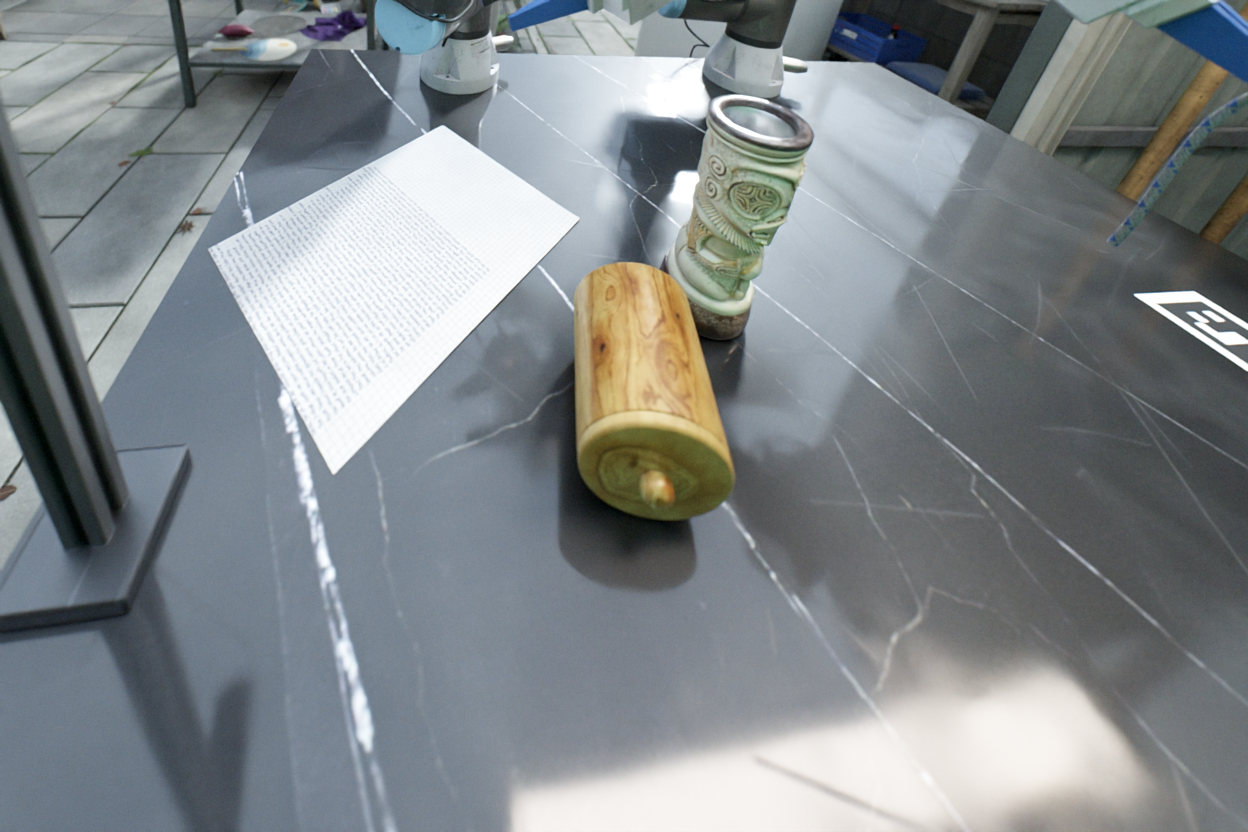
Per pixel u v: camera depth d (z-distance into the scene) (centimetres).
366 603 22.6
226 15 291.7
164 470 25.6
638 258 43.2
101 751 18.5
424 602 22.8
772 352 36.0
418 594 23.0
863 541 26.3
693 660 21.8
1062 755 20.3
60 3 286.6
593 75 77.1
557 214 47.3
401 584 23.2
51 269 18.7
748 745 19.9
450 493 26.6
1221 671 23.0
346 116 60.1
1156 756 20.5
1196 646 23.7
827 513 27.3
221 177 162.0
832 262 44.8
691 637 22.5
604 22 340.7
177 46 187.4
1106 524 27.9
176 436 27.9
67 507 21.8
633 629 22.6
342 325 34.9
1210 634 24.1
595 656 21.7
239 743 18.9
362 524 25.1
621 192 51.3
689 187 53.1
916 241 48.3
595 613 22.9
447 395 31.2
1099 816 19.1
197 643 21.1
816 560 25.4
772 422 31.5
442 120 61.2
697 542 25.6
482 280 39.5
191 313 34.8
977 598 24.6
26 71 213.1
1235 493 30.0
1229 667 23.1
